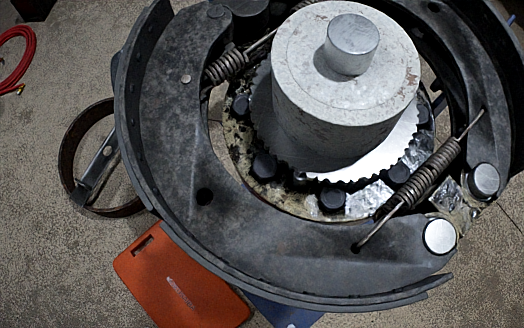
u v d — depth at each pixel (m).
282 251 0.293
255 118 0.363
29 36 1.613
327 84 0.290
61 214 1.330
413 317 1.172
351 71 0.285
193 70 0.350
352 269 0.286
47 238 1.298
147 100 0.341
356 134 0.294
